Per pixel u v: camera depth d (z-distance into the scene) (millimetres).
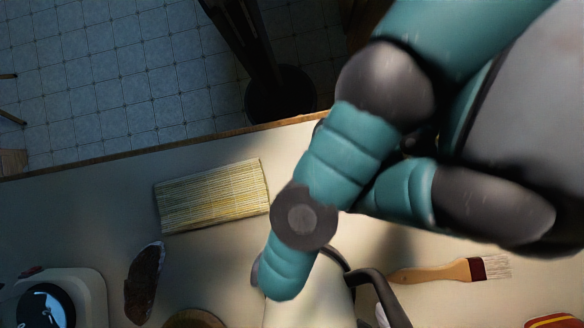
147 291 402
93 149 1445
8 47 1522
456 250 360
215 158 405
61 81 1476
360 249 376
